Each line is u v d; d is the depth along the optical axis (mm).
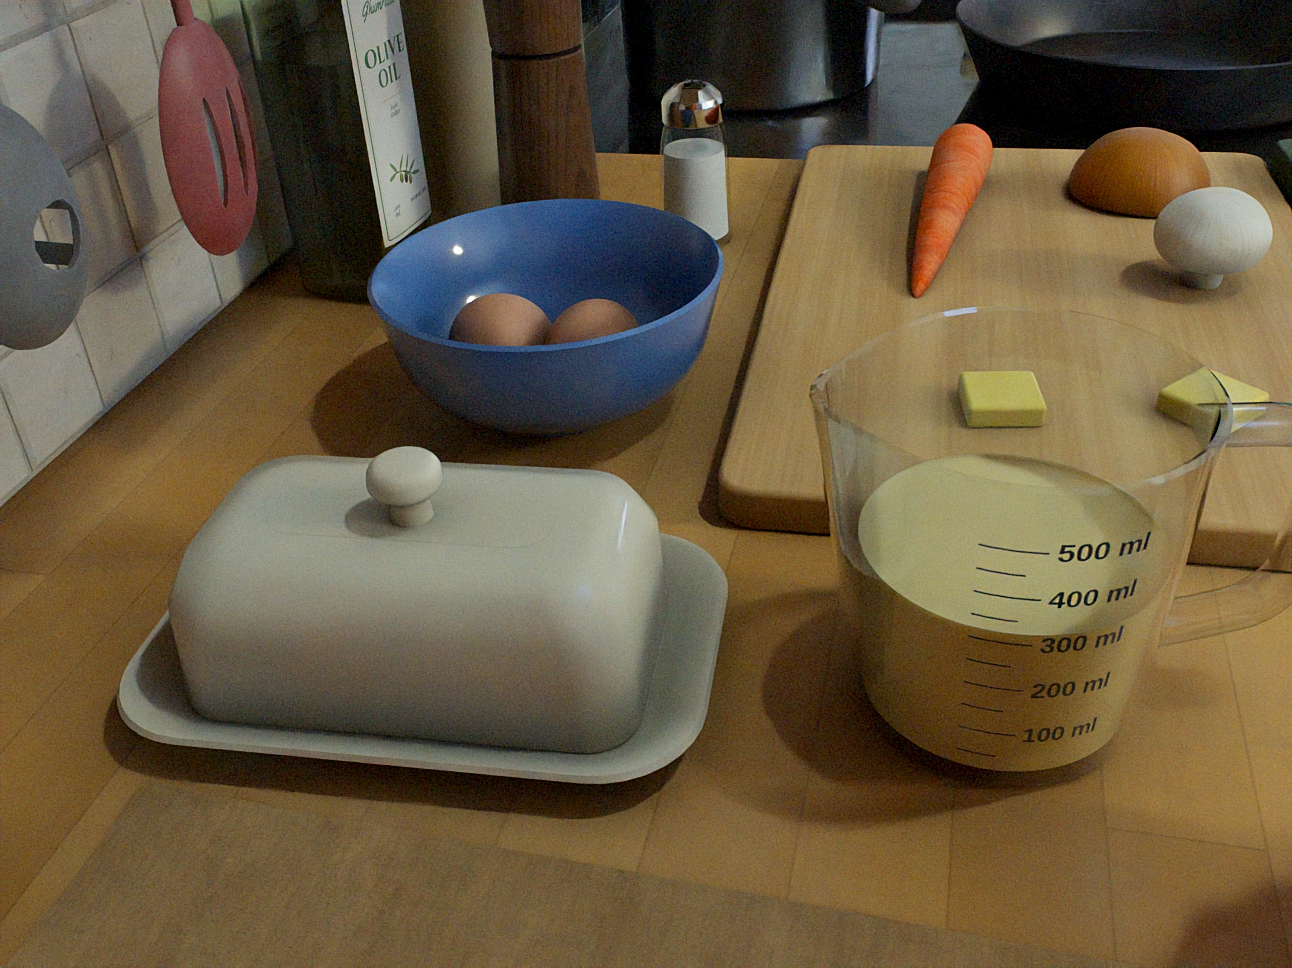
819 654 418
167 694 405
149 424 567
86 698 419
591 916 336
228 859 358
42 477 534
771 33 861
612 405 498
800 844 354
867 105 900
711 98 653
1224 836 349
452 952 329
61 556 486
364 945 332
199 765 391
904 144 830
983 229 654
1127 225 649
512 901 341
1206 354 534
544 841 359
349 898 345
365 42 590
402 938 333
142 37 574
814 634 427
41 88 515
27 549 491
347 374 596
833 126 867
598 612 360
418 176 654
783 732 390
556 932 332
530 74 597
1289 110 808
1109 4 999
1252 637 414
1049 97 833
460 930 334
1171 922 327
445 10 662
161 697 403
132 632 446
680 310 488
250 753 394
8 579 476
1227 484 456
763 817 362
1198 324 557
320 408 571
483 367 478
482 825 365
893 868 345
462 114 692
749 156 827
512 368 475
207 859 358
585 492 395
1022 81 842
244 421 565
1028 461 399
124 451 549
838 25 874
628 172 800
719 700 403
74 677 428
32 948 337
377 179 621
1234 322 556
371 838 361
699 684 386
